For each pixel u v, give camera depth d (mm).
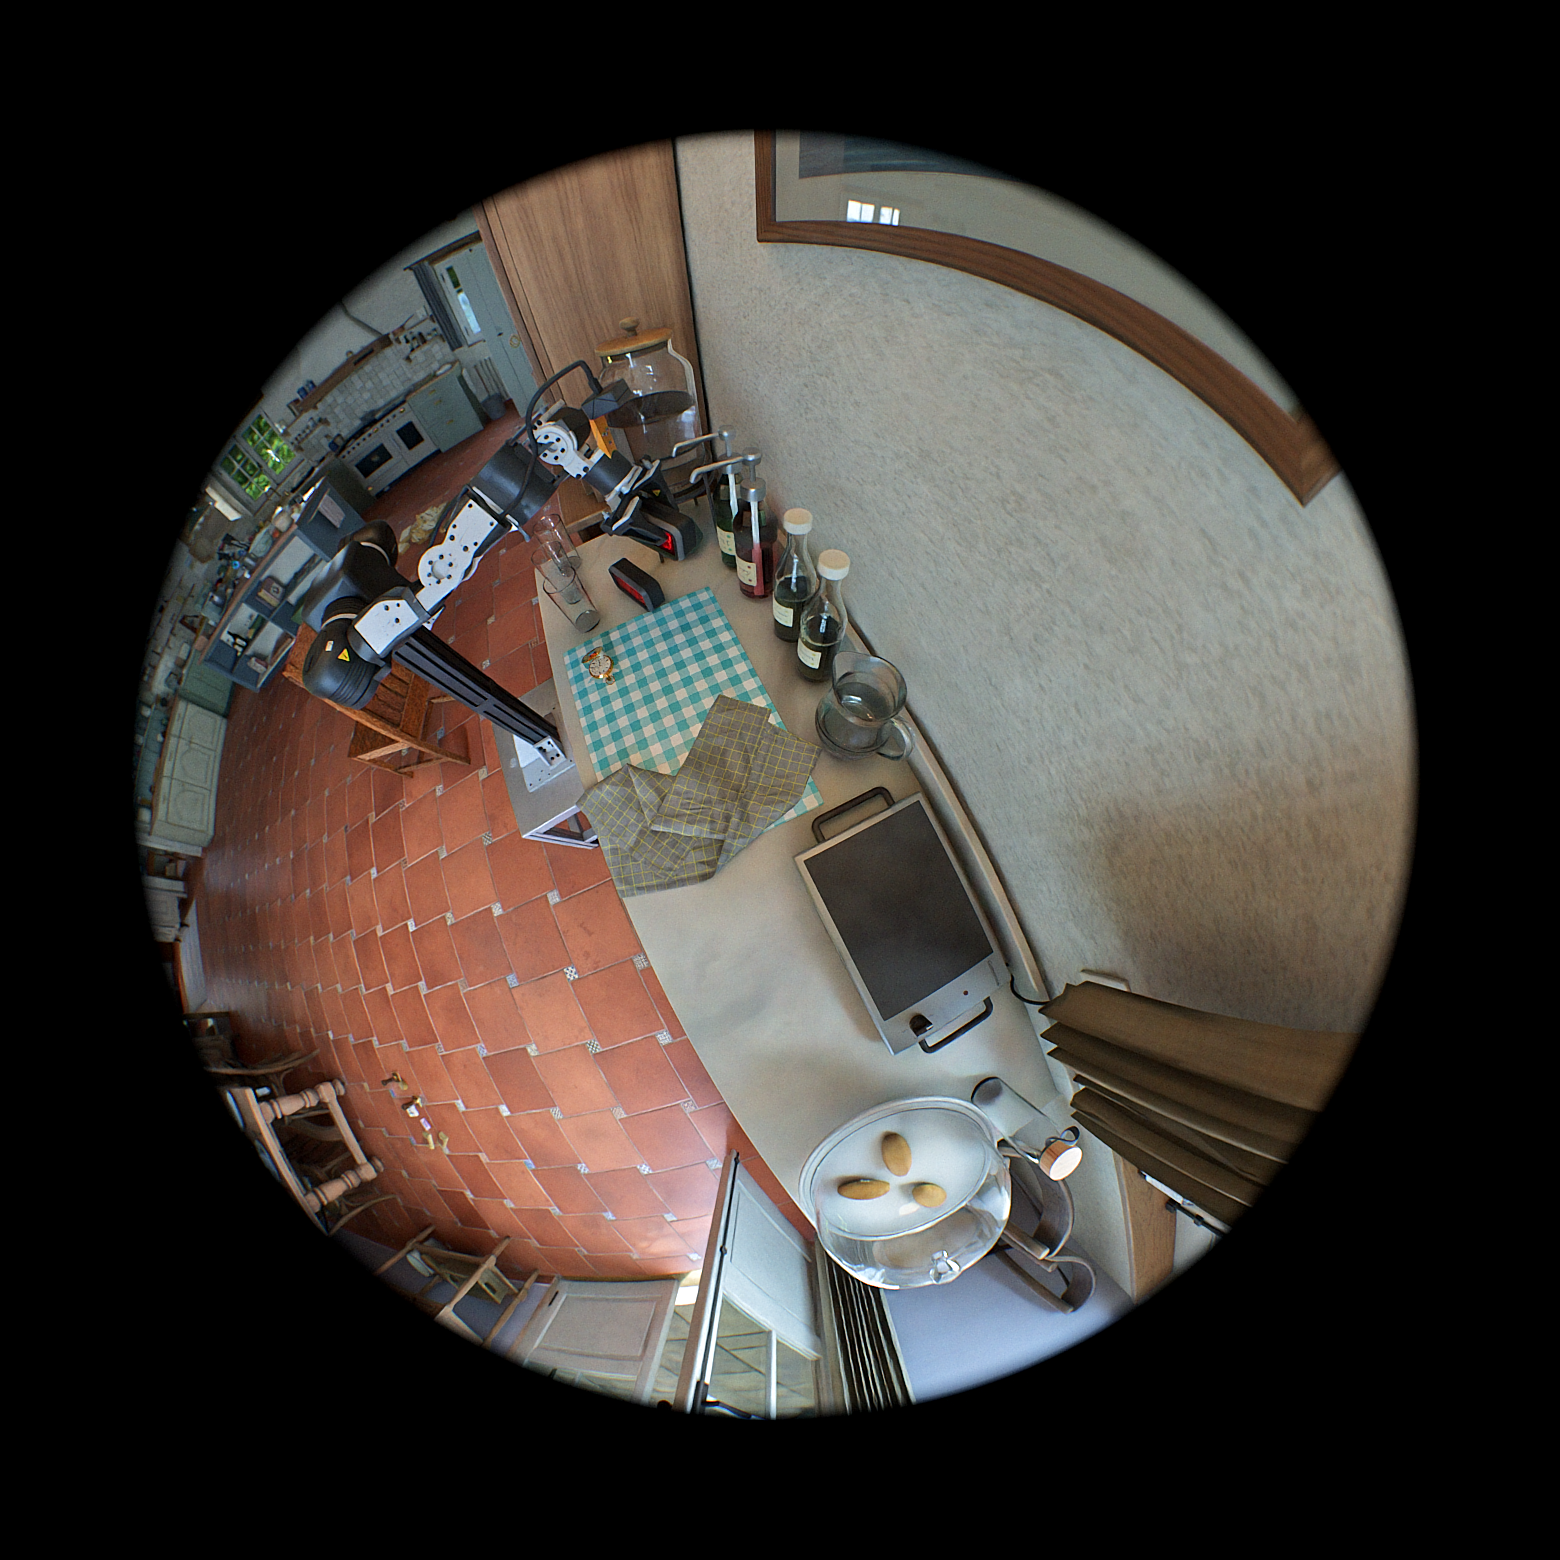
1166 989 227
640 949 1296
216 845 1258
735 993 498
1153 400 83
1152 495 124
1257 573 85
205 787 1240
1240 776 137
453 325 1388
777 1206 980
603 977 1262
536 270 200
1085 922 341
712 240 224
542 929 1303
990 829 484
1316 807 81
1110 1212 285
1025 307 99
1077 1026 216
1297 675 81
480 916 1305
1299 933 91
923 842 520
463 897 1323
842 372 284
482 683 660
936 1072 458
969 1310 349
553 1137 1041
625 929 1314
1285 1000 93
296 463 1328
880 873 510
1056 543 213
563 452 297
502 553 1864
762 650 642
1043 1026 436
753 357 389
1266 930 120
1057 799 336
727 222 179
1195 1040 117
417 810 1423
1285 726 97
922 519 335
